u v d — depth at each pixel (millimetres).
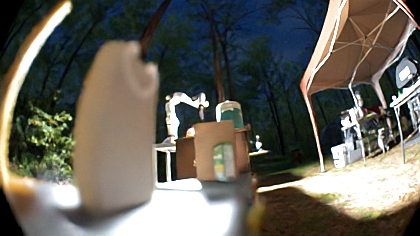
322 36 1440
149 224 136
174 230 126
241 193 433
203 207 229
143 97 307
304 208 920
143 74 313
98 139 162
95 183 138
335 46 2054
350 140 1614
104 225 99
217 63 6134
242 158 1185
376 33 1117
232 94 9075
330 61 2305
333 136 6508
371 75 2220
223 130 853
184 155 1342
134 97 271
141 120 287
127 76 243
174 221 159
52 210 59
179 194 341
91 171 141
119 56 221
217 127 864
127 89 248
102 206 132
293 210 956
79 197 125
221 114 1441
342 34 1819
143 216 165
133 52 274
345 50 2007
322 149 7935
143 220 146
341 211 550
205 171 791
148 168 280
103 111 180
